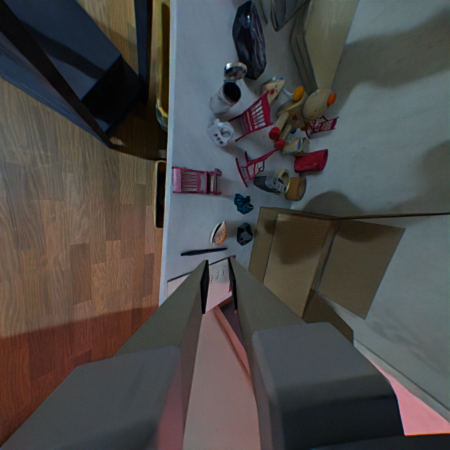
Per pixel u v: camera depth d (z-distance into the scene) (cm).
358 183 42.1
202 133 21.6
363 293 37.4
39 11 34.4
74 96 27.9
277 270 28.1
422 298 33.5
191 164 21.5
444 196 31.4
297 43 30.6
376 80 40.2
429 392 33.7
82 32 38.3
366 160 40.8
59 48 36.6
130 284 83.2
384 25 40.0
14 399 64.6
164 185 69.8
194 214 24.3
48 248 57.7
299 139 35.8
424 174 33.3
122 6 56.7
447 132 31.5
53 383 71.7
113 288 77.4
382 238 34.4
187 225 23.9
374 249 35.5
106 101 49.4
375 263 35.5
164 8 42.5
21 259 54.3
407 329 35.3
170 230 21.9
